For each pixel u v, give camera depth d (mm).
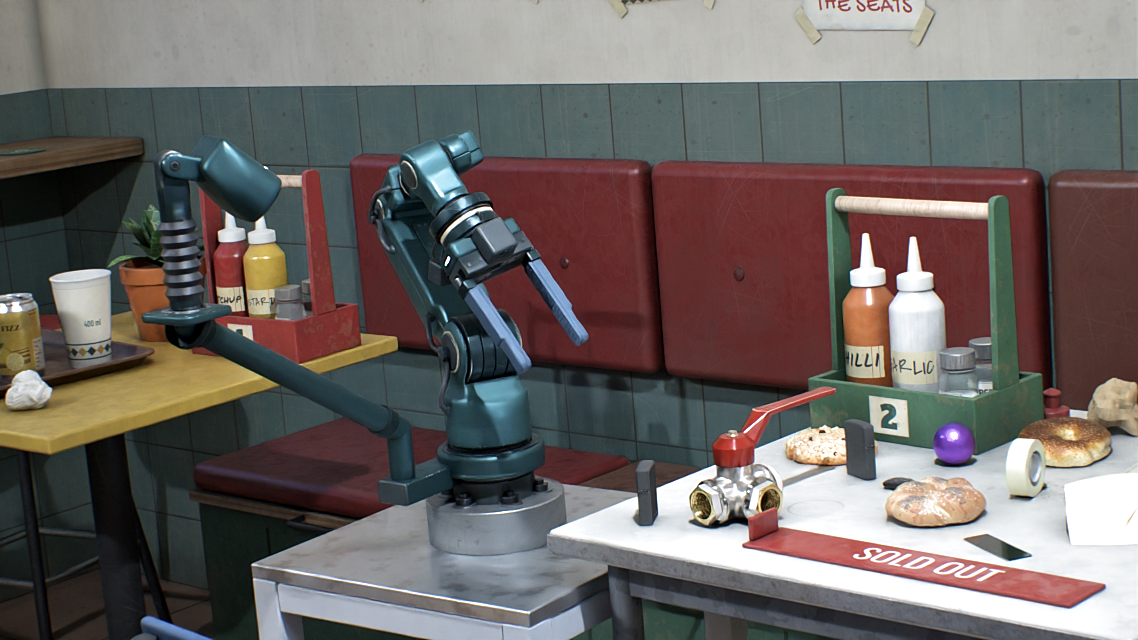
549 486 2249
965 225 2977
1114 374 2867
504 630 2015
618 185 3386
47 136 4458
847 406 2299
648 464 2042
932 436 2224
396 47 3738
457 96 3662
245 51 4009
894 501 1980
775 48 3201
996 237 2185
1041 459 2040
